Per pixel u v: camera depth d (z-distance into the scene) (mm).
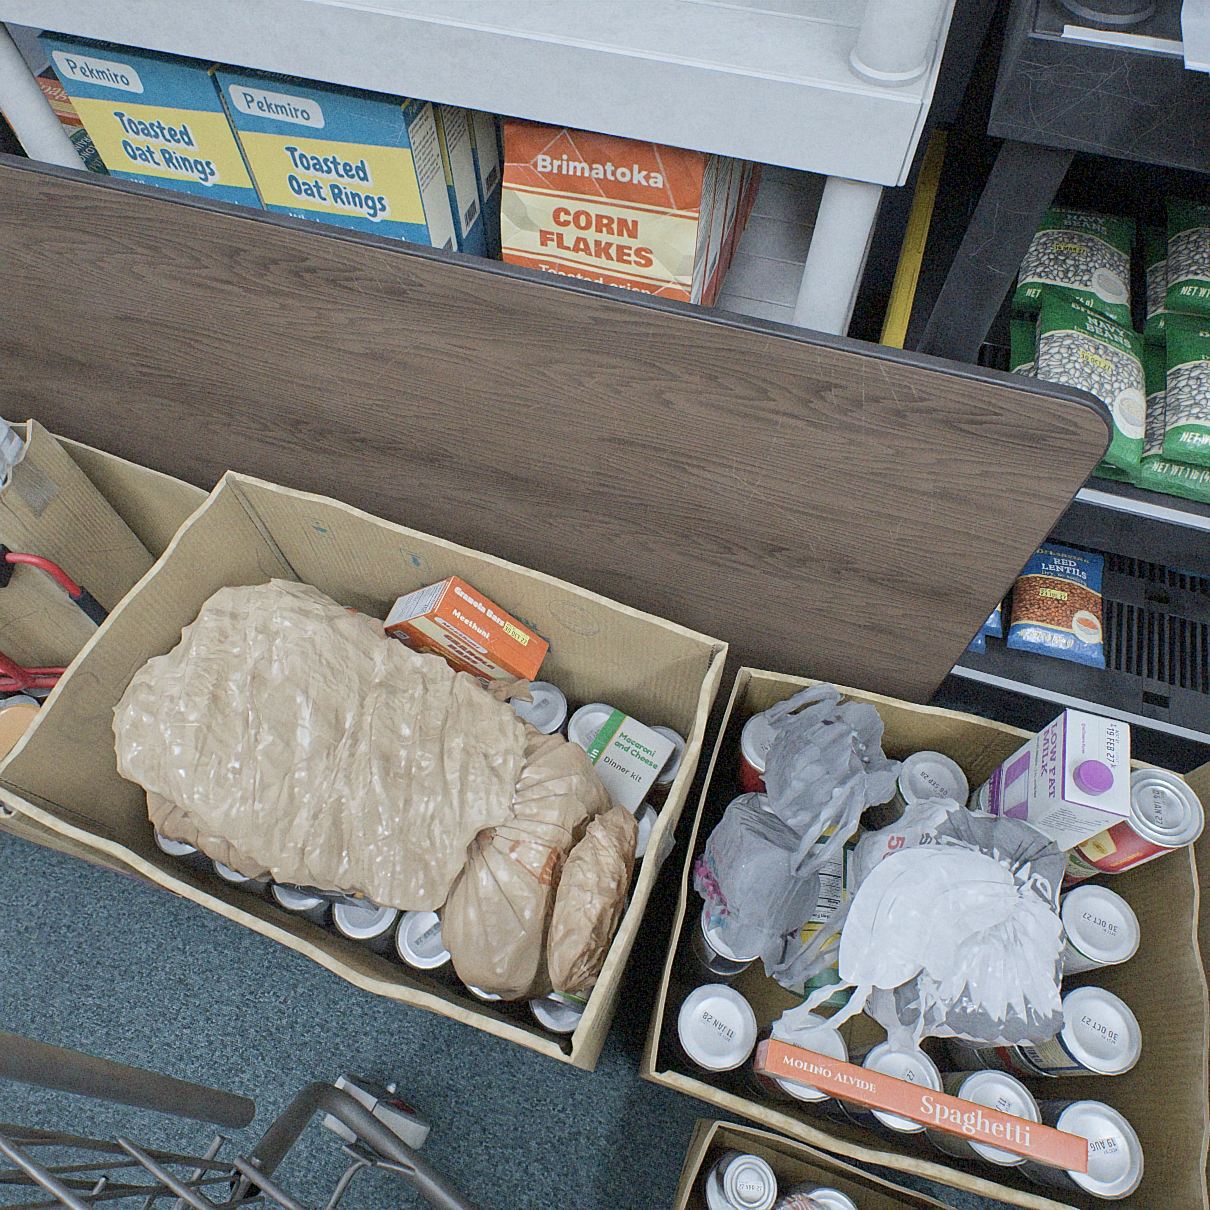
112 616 894
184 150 890
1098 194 1032
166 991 1159
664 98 634
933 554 836
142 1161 523
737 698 1001
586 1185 1045
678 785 797
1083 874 931
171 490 1105
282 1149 707
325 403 954
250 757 833
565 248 838
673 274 821
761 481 833
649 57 613
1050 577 1122
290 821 844
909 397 703
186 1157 587
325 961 725
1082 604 1105
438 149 853
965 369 675
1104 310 912
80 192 821
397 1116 982
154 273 877
